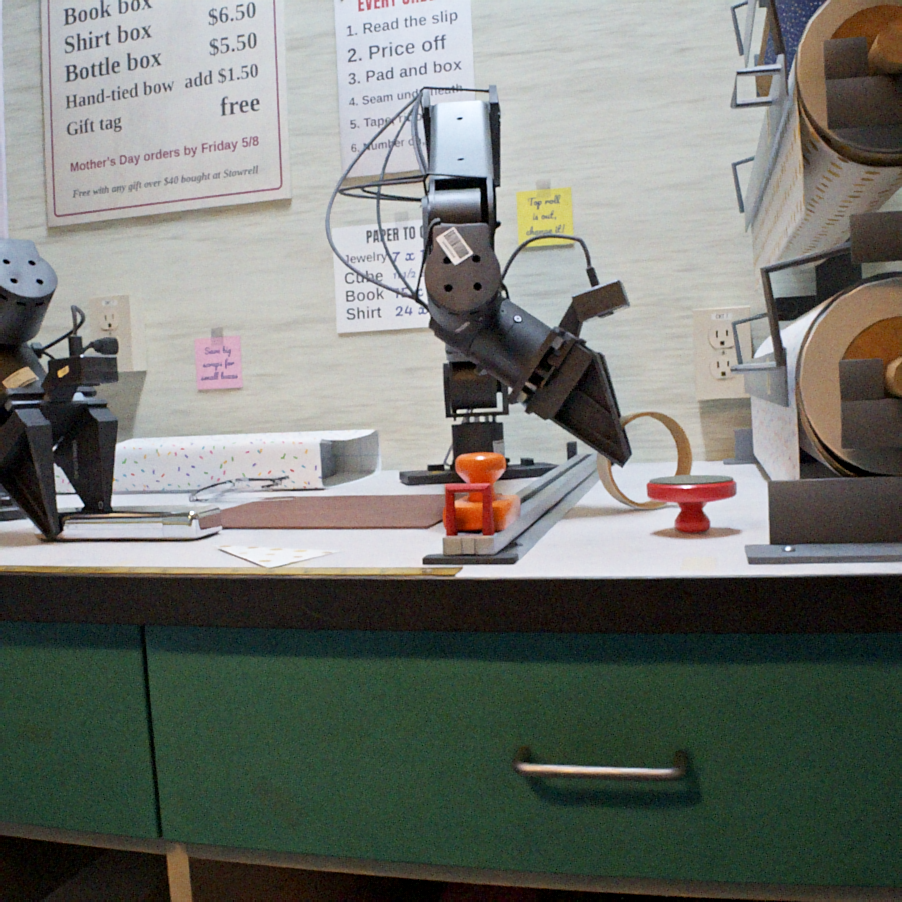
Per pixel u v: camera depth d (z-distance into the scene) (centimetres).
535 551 67.0
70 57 152.2
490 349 83.8
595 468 121.8
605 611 57.3
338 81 141.5
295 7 143.2
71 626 69.8
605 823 61.1
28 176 156.0
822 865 57.9
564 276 135.9
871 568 54.8
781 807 58.3
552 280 136.4
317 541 76.4
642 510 85.2
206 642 67.1
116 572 65.6
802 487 60.8
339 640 64.7
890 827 56.8
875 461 61.7
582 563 61.6
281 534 81.3
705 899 112.3
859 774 57.1
